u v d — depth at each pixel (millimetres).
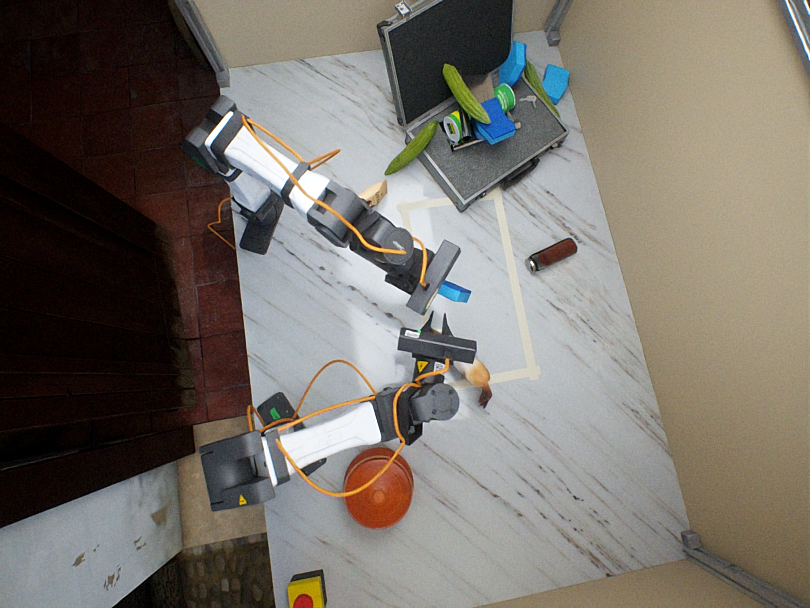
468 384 996
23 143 1166
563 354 1019
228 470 562
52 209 1222
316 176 622
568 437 982
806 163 577
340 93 1129
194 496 1752
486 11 943
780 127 605
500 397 994
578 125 1139
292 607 845
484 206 1083
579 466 971
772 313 667
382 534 927
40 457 1324
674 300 889
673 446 971
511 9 982
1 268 993
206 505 1747
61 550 1121
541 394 999
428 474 955
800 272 611
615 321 1040
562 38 1154
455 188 1031
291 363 990
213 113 612
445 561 922
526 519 945
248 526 1738
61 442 1770
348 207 629
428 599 906
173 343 1732
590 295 1050
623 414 997
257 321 1005
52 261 1168
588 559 934
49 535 1093
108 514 1323
